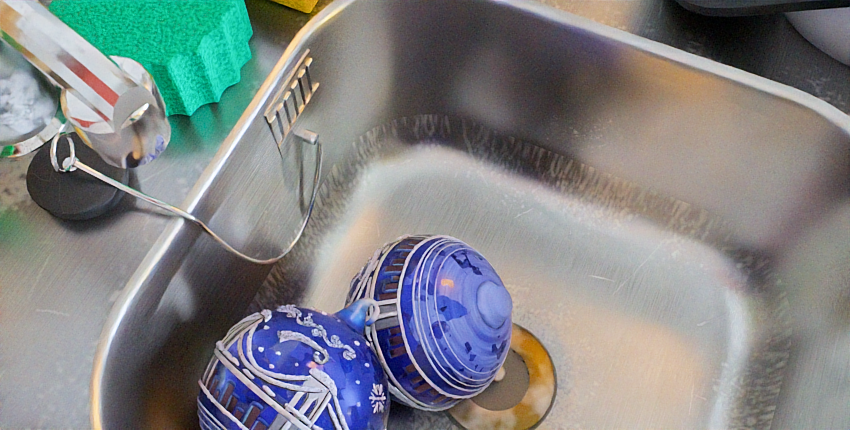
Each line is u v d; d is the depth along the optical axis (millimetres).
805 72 415
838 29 397
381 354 419
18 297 359
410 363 415
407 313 413
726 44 424
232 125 401
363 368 387
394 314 414
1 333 351
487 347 424
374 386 388
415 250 434
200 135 399
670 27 430
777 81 413
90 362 345
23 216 378
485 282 431
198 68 382
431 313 412
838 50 409
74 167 369
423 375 415
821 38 411
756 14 402
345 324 407
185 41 375
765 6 396
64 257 368
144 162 243
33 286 361
